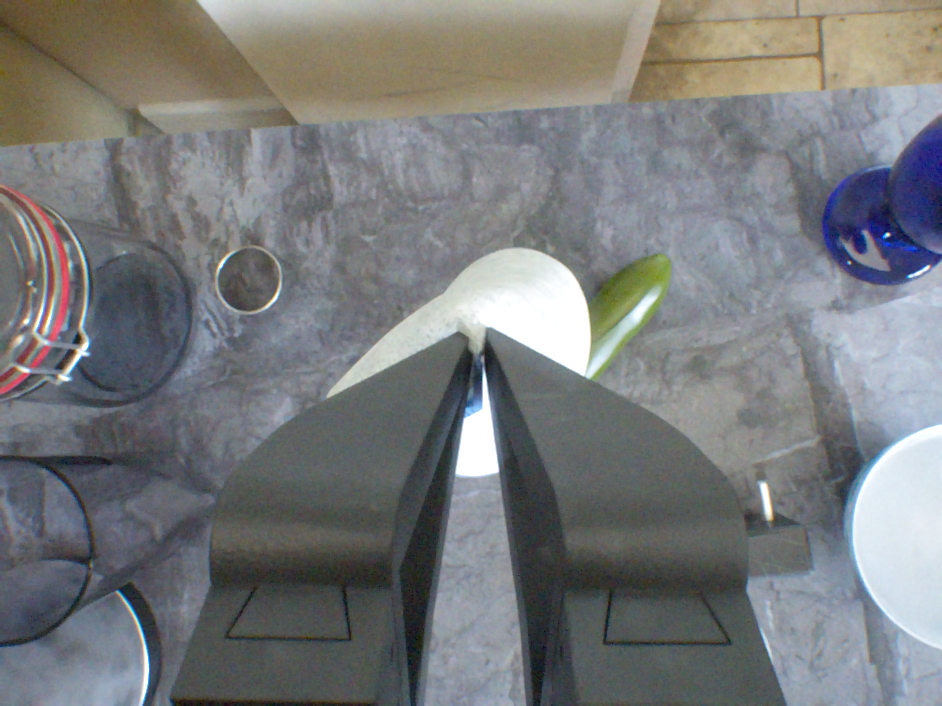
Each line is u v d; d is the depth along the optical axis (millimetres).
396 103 690
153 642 440
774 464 426
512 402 104
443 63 609
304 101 681
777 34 1195
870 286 429
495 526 437
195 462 457
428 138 461
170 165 475
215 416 458
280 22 539
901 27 1178
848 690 412
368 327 454
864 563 392
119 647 407
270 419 455
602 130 451
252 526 71
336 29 550
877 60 1177
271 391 456
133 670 415
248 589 72
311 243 462
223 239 468
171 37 931
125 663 409
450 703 431
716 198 442
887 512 407
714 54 1201
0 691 324
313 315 458
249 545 71
